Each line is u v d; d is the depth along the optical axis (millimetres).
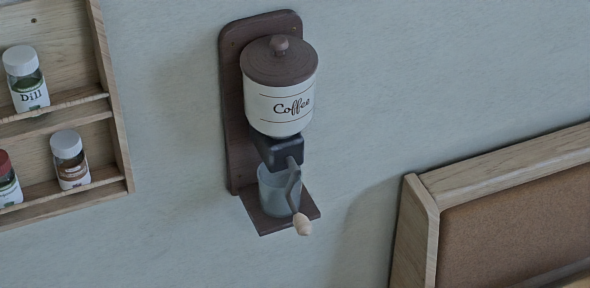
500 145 1770
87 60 1230
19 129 1191
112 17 1205
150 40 1256
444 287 1840
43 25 1165
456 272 1824
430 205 1637
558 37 1614
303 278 1811
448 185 1670
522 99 1697
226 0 1262
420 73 1531
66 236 1456
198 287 1691
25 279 1486
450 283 1839
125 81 1288
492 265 1860
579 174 1790
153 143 1393
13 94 1169
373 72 1482
